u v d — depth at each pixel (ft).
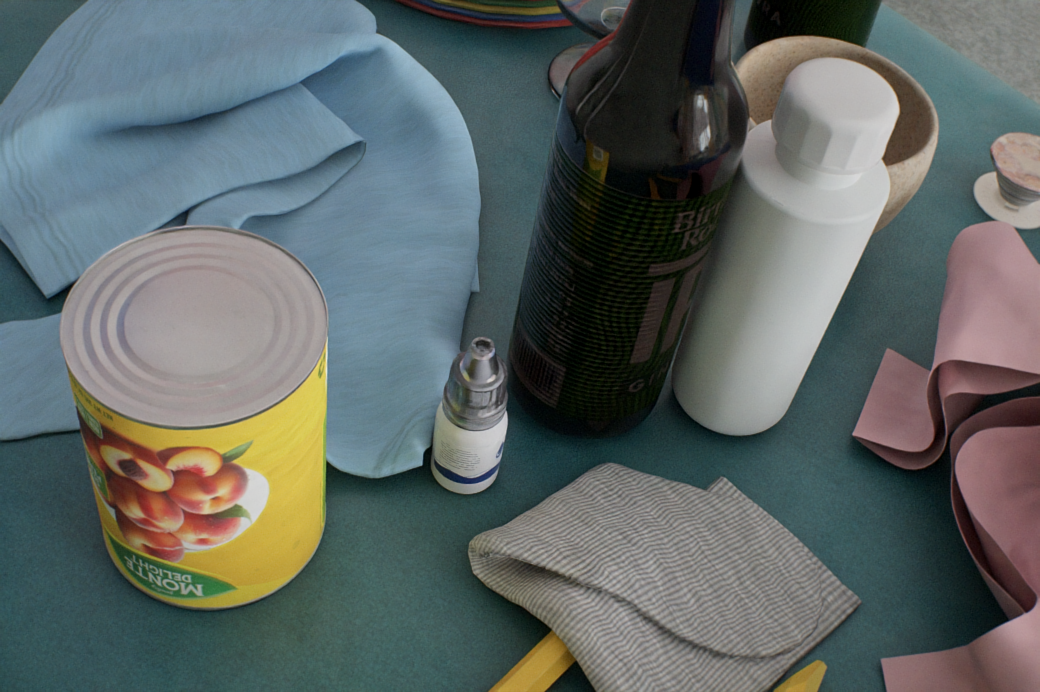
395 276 1.682
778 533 1.542
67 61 1.955
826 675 1.451
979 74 2.235
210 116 1.886
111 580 1.441
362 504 1.531
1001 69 5.025
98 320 1.239
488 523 1.533
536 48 2.105
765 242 1.378
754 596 1.481
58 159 1.810
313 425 1.299
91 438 1.255
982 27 5.193
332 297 1.662
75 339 1.220
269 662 1.397
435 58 2.063
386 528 1.514
